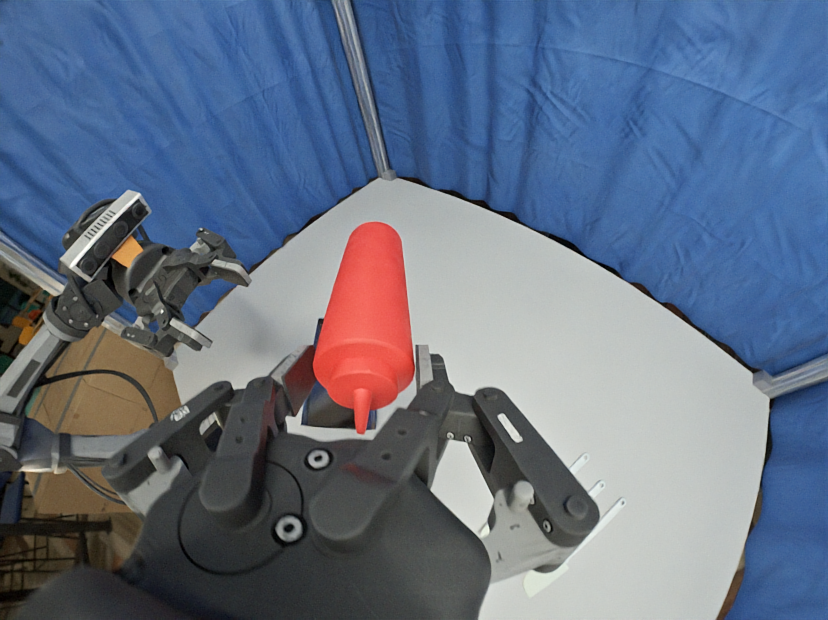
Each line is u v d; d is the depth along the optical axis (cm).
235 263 18.0
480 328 56.9
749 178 20.4
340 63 59.6
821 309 17.2
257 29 37.0
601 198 49.3
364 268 16.4
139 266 16.3
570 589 26.0
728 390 35.3
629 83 27.4
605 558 27.4
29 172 18.4
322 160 78.8
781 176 16.0
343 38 51.3
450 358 54.4
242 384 58.1
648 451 35.5
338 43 54.2
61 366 60.5
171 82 32.6
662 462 33.4
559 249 65.7
